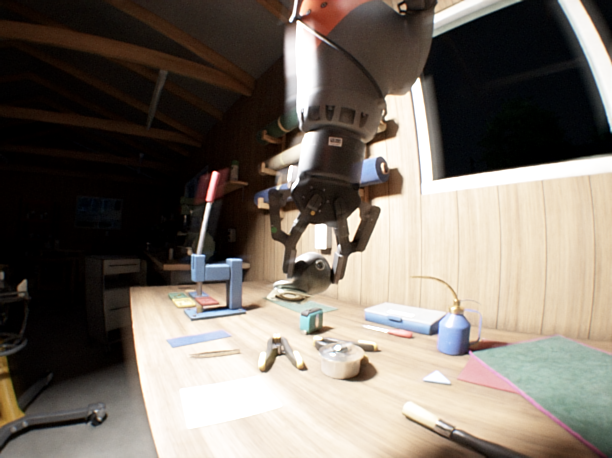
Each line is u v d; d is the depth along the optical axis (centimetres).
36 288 283.5
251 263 184.2
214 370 43.3
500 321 59.4
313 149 25.3
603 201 38.6
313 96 23.7
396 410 31.0
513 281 58.0
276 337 58.2
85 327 211.1
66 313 237.7
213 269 81.3
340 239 28.3
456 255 73.3
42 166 403.7
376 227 100.1
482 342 51.1
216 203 229.9
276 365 47.6
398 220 92.1
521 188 57.5
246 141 206.3
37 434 63.1
